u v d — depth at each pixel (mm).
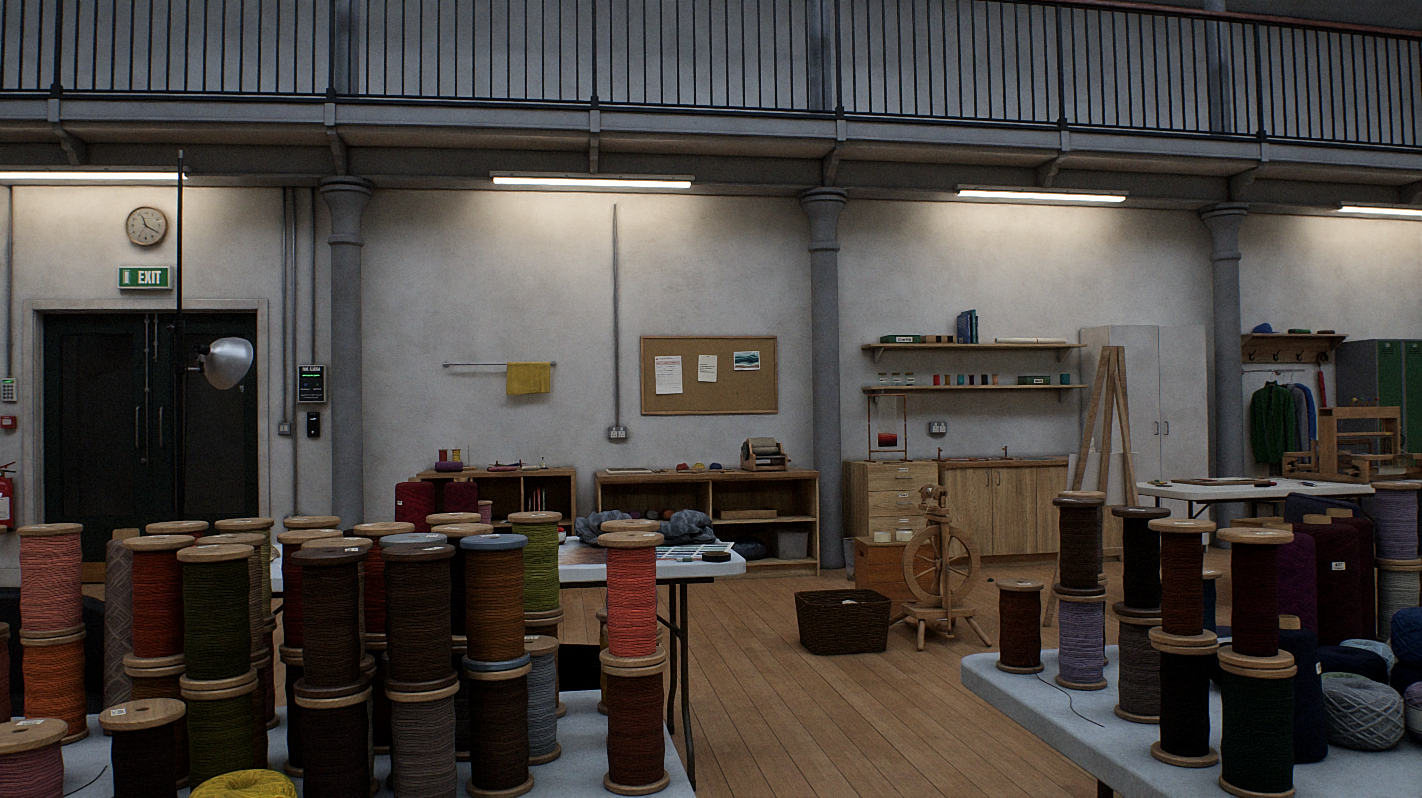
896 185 7329
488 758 1063
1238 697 1023
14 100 5955
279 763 1173
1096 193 7521
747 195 7476
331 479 6941
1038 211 7875
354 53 6742
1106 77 11097
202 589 988
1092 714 1328
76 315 6755
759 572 6833
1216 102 7868
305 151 6629
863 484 7056
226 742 991
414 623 986
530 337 7190
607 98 10140
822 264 7239
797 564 6879
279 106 6228
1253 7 11285
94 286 6690
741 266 7460
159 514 6830
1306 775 1073
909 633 4999
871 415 7613
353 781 971
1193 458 7576
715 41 10339
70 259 6665
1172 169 7573
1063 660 1471
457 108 6416
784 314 7510
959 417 7734
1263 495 5060
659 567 2802
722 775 3035
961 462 7028
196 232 6810
